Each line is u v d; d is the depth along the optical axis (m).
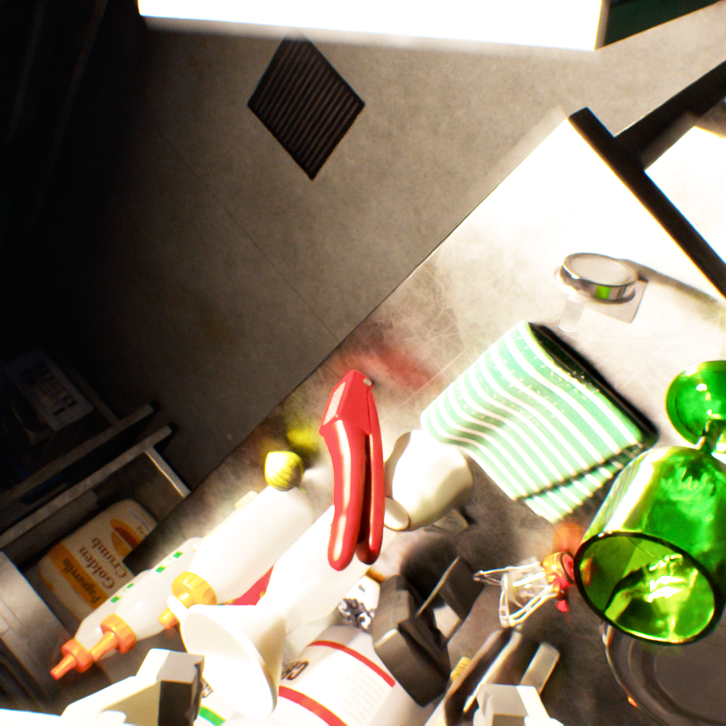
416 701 0.629
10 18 1.755
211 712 1.003
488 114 1.427
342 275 1.842
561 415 0.558
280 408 0.795
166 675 0.182
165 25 1.801
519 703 0.186
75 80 1.810
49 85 1.859
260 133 1.784
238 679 0.662
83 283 2.569
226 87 1.780
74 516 2.905
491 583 0.676
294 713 0.796
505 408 0.574
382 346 0.663
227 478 0.926
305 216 1.823
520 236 0.533
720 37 1.144
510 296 0.561
